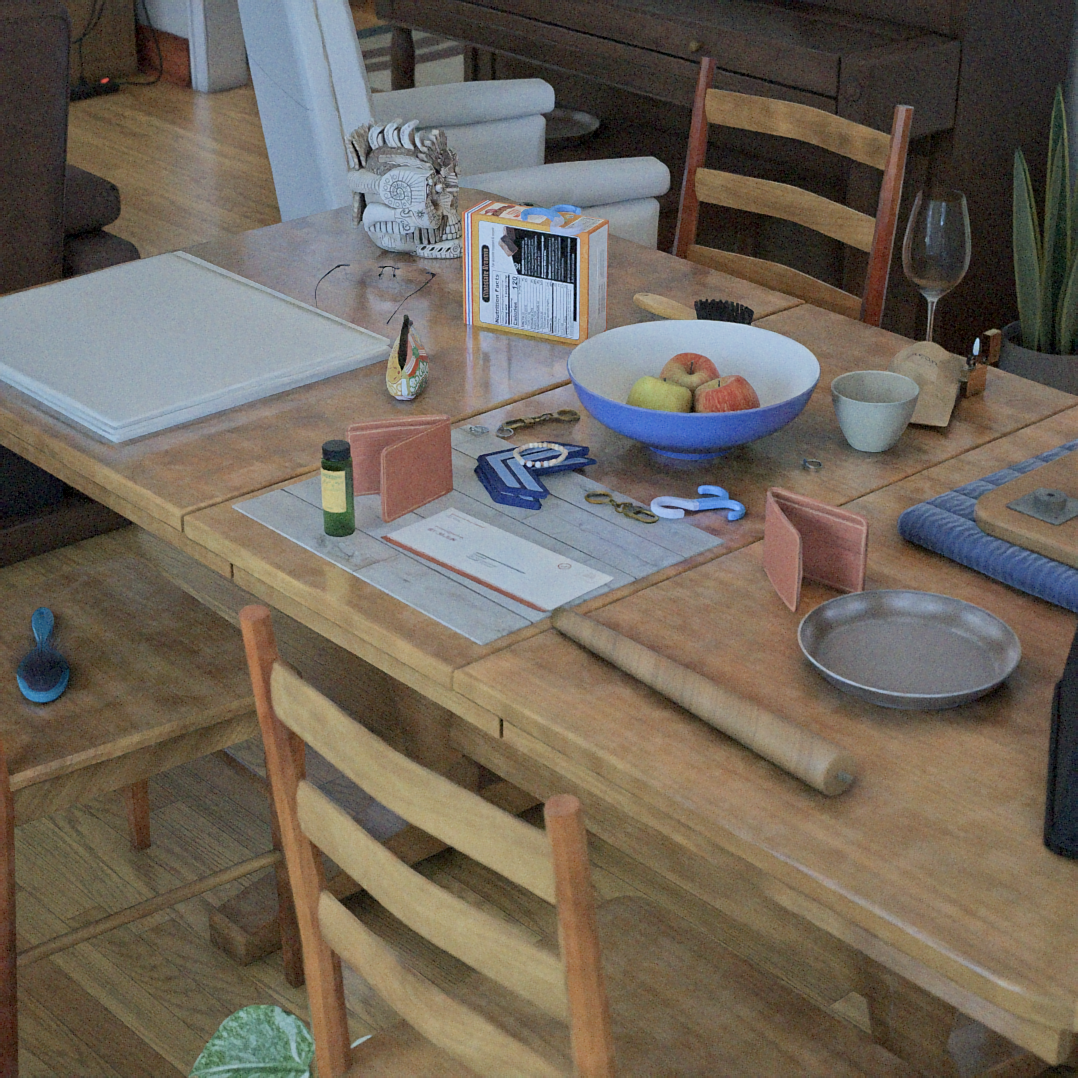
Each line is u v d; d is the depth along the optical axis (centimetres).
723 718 202.1
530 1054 179.1
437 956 299.5
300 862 196.9
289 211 401.5
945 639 218.8
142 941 302.5
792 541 222.3
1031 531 228.7
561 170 373.0
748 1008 217.6
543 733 206.9
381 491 240.9
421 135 317.4
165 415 265.0
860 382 264.1
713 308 286.1
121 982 294.6
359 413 270.2
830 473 255.2
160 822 328.2
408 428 247.1
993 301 455.9
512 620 223.3
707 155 459.1
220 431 265.3
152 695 271.1
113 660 278.8
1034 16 433.7
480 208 292.2
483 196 346.1
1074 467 242.6
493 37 481.0
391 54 512.3
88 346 282.8
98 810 331.0
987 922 178.5
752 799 194.4
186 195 594.6
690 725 205.4
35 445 266.8
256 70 392.7
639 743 202.6
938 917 179.1
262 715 189.4
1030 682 212.5
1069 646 218.7
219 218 577.5
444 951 300.5
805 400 253.1
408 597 227.7
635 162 377.7
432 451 245.5
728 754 200.9
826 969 262.6
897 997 248.4
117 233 566.7
